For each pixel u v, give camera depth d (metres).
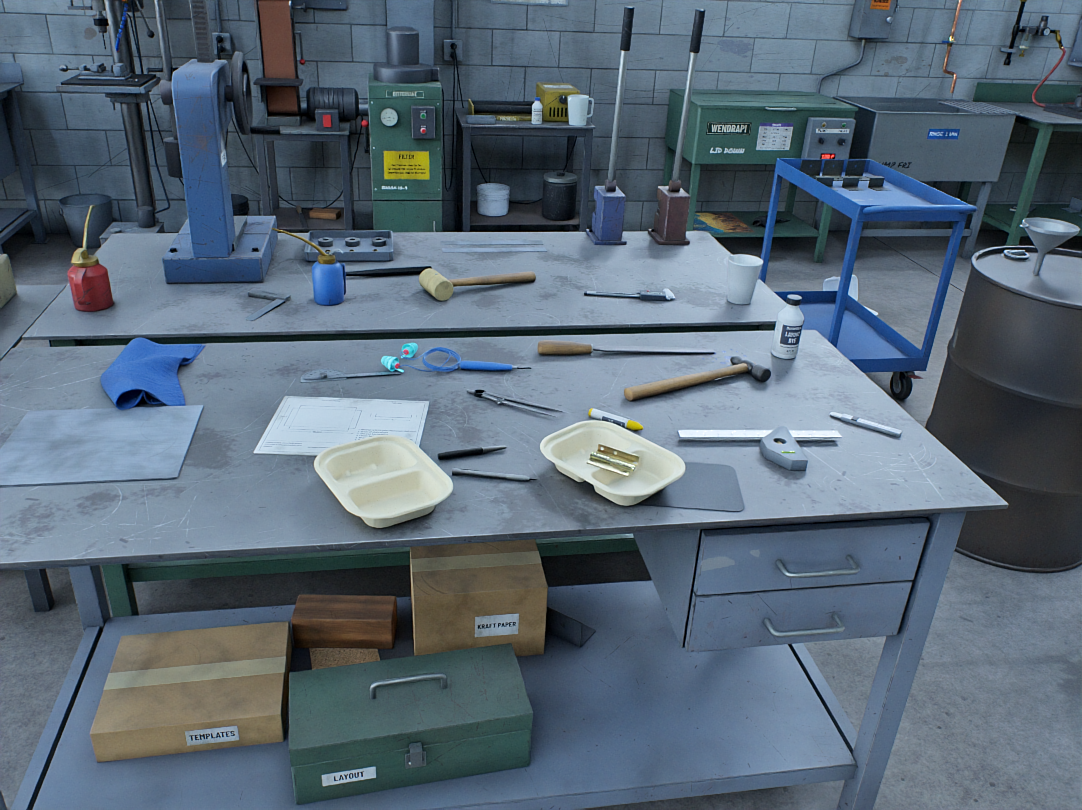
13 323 2.336
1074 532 2.744
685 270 2.522
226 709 1.807
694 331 2.255
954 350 2.803
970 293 2.717
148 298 2.157
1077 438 2.582
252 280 2.278
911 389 3.790
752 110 5.007
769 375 1.881
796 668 2.095
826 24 5.542
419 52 4.963
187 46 5.037
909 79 5.787
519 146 5.587
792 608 1.599
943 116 5.244
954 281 5.321
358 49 5.185
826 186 3.612
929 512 1.483
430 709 1.739
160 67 5.064
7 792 1.936
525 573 2.047
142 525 1.344
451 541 1.357
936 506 1.487
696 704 1.981
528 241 2.699
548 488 1.484
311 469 1.504
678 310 2.241
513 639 2.063
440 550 2.110
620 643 2.144
